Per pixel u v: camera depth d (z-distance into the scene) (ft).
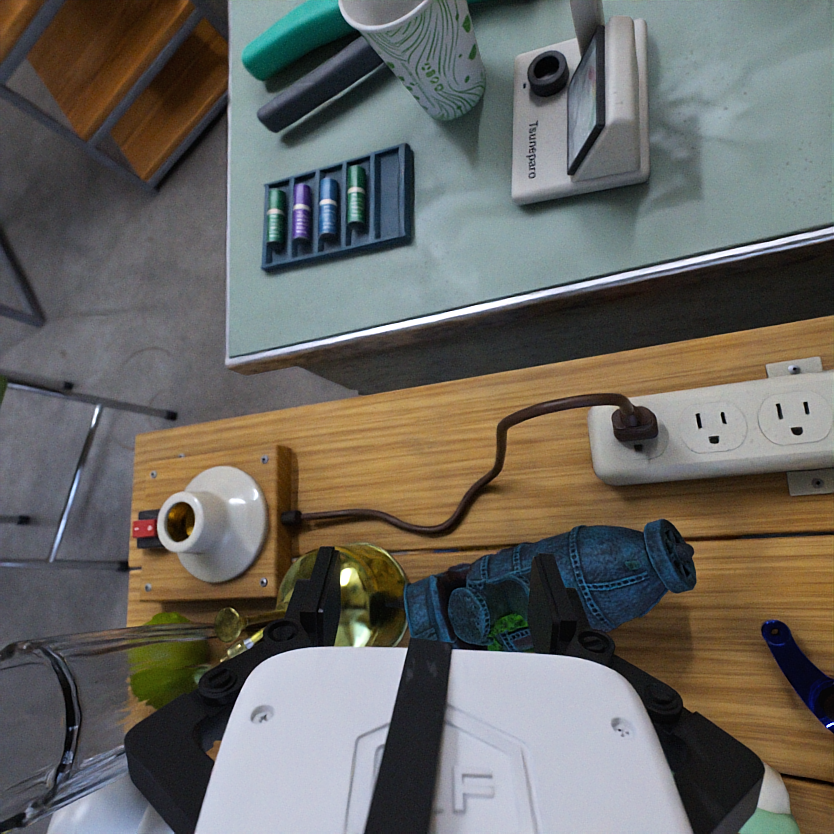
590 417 1.243
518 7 1.528
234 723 0.457
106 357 5.653
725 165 1.250
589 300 1.382
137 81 4.956
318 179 1.660
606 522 1.281
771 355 1.211
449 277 1.470
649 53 1.362
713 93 1.287
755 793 0.497
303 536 1.584
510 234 1.423
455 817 0.384
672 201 1.281
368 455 1.548
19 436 5.964
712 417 1.137
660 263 1.277
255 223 1.768
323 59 1.773
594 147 1.203
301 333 1.627
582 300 1.379
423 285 1.496
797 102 1.217
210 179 5.509
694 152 1.281
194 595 1.606
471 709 0.459
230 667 0.586
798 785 1.080
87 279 5.974
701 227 1.247
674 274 1.273
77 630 5.172
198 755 0.504
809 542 1.129
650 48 1.364
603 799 0.398
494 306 1.417
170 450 1.833
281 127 1.732
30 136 6.822
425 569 1.428
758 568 1.155
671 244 1.266
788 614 1.123
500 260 1.421
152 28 4.874
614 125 1.132
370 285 1.562
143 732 0.524
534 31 1.496
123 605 5.011
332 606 0.697
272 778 0.409
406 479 1.491
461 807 0.386
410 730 0.427
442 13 1.244
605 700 0.474
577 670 0.501
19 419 6.012
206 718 0.542
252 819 0.384
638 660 1.210
